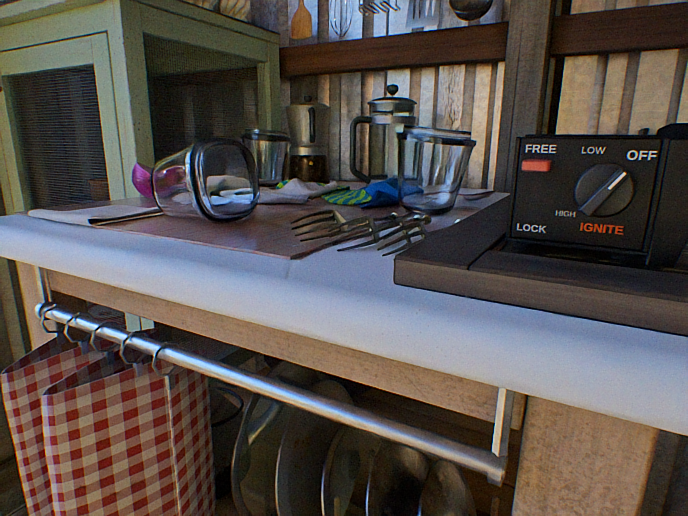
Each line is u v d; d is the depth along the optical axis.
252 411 0.560
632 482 0.258
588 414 0.262
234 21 0.911
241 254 0.392
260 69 1.043
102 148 1.275
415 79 1.021
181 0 0.791
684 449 0.923
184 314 0.427
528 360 0.233
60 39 0.799
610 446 0.259
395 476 0.540
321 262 0.368
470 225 0.415
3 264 1.100
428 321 0.263
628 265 0.303
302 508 0.546
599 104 0.862
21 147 0.959
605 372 0.217
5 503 1.168
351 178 1.145
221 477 0.684
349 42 1.020
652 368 0.210
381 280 0.322
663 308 0.231
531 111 0.826
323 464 0.539
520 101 0.831
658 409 0.207
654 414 0.208
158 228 0.486
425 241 0.348
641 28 0.755
